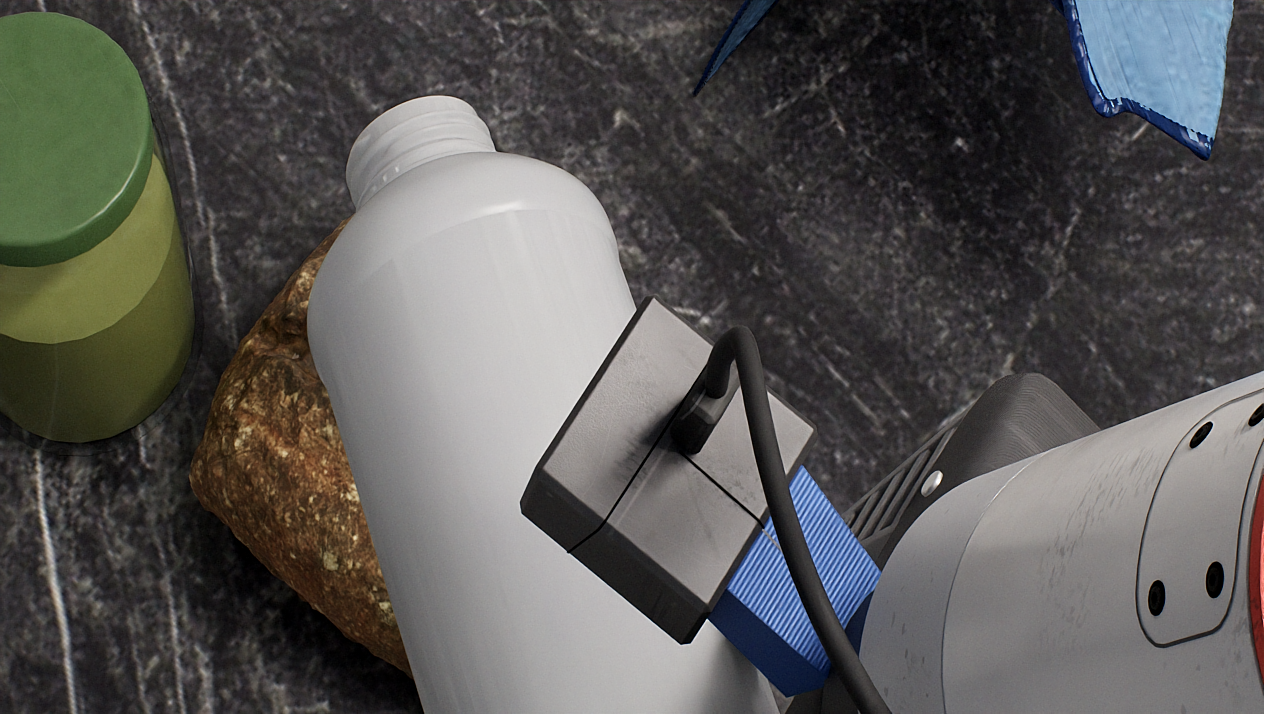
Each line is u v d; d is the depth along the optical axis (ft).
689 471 2.183
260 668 4.080
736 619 2.205
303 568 3.954
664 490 2.176
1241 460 1.724
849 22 4.441
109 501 4.166
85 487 4.174
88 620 4.104
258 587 4.122
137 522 4.155
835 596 2.212
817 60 4.418
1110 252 4.307
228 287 4.284
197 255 4.301
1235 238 4.316
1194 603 1.727
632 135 4.373
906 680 2.016
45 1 4.449
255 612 4.109
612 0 4.453
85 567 4.132
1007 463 2.304
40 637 4.095
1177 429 1.828
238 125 4.376
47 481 4.177
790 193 4.340
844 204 4.333
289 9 4.446
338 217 4.324
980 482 2.073
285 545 3.957
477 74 4.408
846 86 4.402
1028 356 4.249
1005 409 2.341
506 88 4.400
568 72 4.409
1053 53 4.423
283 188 4.340
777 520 1.985
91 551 4.140
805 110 4.388
